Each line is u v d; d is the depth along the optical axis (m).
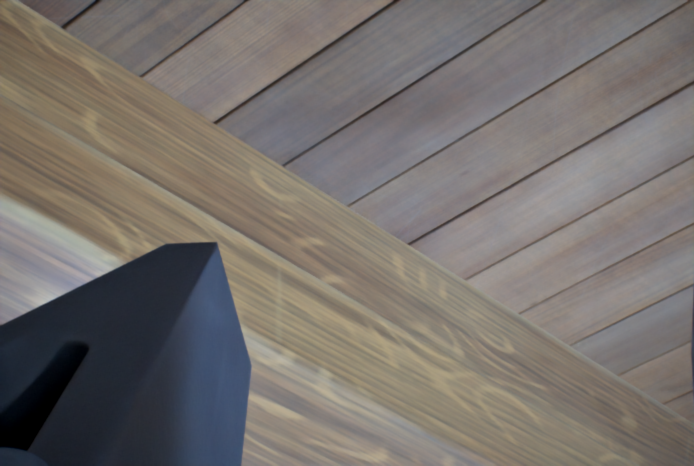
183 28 1.353
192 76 1.398
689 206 1.555
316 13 1.344
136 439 0.106
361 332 0.376
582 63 1.399
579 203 1.547
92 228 0.324
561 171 1.510
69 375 0.118
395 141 1.471
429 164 1.497
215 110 1.432
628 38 1.378
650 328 1.712
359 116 1.447
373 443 0.381
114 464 0.101
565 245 1.597
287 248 0.484
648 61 1.399
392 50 1.380
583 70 1.406
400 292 0.517
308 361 0.357
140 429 0.107
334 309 0.372
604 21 1.360
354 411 0.370
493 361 0.540
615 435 0.577
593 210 1.558
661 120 1.459
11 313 0.337
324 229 0.502
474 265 1.619
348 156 1.485
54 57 0.445
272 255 0.364
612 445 0.572
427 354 0.391
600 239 1.591
